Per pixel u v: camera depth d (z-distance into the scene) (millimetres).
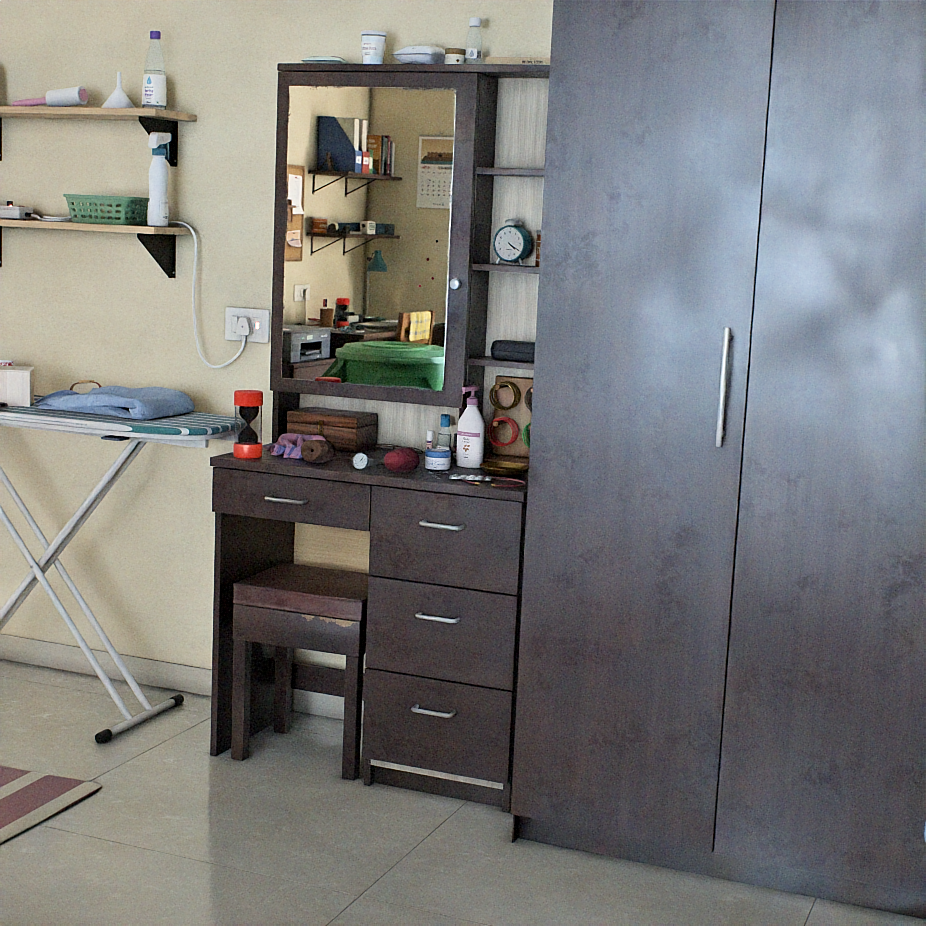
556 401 3212
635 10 3048
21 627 4559
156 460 4309
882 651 3025
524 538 3480
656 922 3042
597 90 3097
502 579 3485
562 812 3325
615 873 3265
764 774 3146
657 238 3089
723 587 3129
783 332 3019
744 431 3086
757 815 3162
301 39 3981
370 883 3161
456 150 3686
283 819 3475
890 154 2902
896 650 3014
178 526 4309
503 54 3783
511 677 3508
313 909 3030
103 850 3263
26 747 3860
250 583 3780
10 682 4378
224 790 3633
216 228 4144
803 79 2944
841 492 3016
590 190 3128
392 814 3534
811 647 3077
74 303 4345
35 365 4422
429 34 3848
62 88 4270
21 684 4365
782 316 3016
